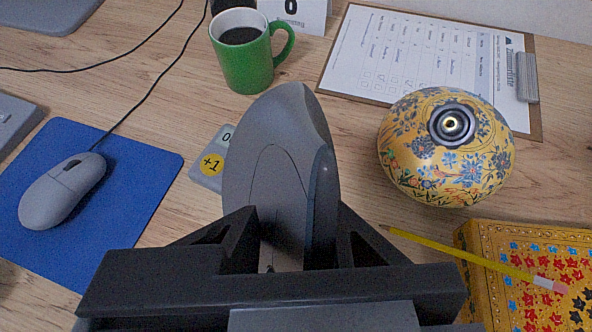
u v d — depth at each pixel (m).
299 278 0.071
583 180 0.386
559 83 0.466
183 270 0.075
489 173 0.307
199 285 0.071
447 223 0.365
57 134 0.441
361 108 0.452
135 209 0.380
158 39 0.541
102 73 0.504
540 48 0.504
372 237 0.108
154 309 0.069
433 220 0.367
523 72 0.462
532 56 0.478
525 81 0.453
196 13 0.574
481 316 0.277
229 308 0.069
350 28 0.535
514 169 0.397
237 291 0.070
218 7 0.525
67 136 0.438
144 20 0.569
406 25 0.535
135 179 0.401
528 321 0.267
